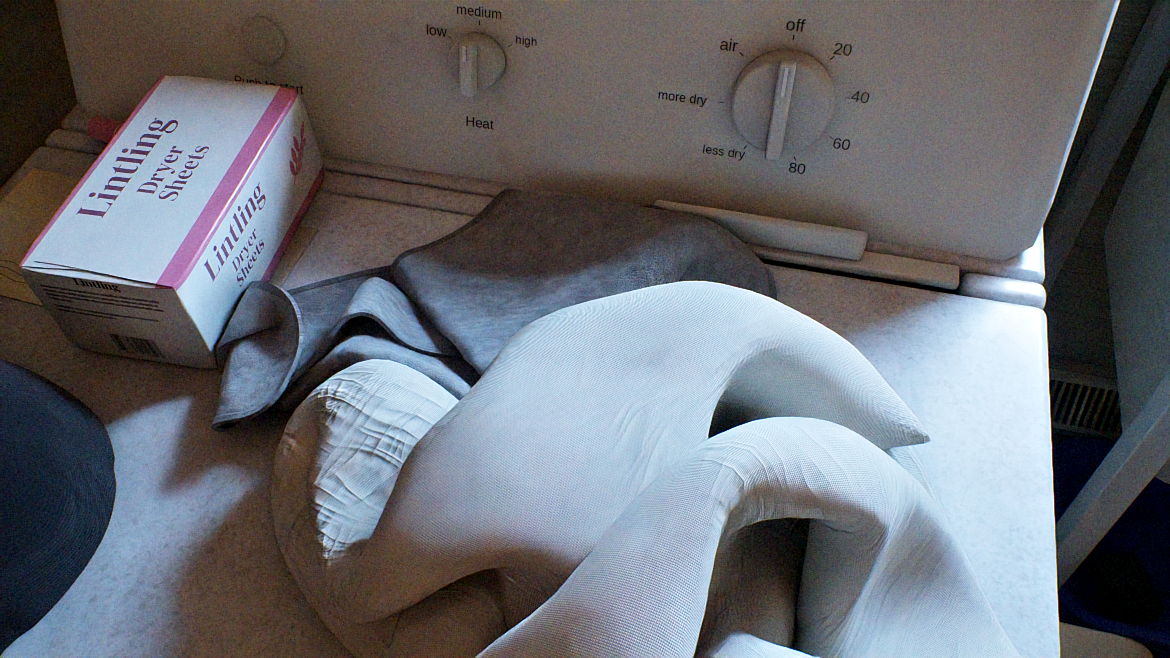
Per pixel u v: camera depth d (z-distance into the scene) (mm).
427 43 611
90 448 500
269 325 548
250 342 543
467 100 624
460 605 373
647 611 319
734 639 351
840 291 579
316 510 436
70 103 1396
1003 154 559
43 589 460
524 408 387
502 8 588
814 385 429
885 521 369
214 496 506
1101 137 1149
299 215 623
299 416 473
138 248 518
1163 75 1134
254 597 470
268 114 584
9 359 567
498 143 633
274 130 577
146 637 460
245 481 511
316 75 641
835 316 568
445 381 499
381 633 430
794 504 352
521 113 619
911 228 594
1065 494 1489
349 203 640
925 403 528
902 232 597
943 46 538
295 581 475
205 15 639
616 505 355
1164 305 899
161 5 643
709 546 332
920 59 544
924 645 421
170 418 537
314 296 586
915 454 502
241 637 458
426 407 471
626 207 592
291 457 464
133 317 525
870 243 603
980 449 509
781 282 585
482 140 635
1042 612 454
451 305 559
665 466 368
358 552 412
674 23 567
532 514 354
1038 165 559
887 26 540
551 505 354
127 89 682
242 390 519
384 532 376
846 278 586
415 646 373
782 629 393
